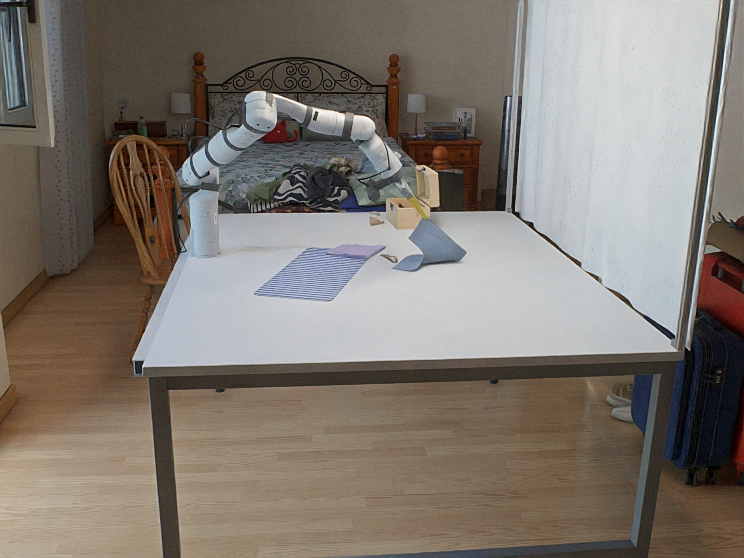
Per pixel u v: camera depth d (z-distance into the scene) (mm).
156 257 3837
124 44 6433
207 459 2923
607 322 2105
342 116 2353
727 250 2818
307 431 3144
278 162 5215
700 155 1790
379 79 6728
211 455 2951
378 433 3138
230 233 2970
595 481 2814
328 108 6489
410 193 2493
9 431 3090
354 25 6577
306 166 4545
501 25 6697
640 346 1944
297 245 2817
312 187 4278
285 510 2618
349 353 1876
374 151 2413
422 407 3362
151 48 6465
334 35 6584
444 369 1874
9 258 4302
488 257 2704
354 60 6660
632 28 2201
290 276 2451
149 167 3836
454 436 3122
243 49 6542
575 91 2657
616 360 1905
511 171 3353
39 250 4832
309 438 3090
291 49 6582
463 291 2342
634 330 2050
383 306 2203
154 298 4672
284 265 2574
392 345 1929
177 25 6433
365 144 2440
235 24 6478
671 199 2018
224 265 2564
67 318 4323
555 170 2890
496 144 6995
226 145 2373
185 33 6458
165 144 6265
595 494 2733
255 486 2754
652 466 2019
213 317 2097
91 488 2718
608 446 3058
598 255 2504
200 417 3241
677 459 2761
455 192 4581
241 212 4413
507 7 6658
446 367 1862
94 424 3164
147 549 2401
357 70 6687
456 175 4551
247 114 2244
